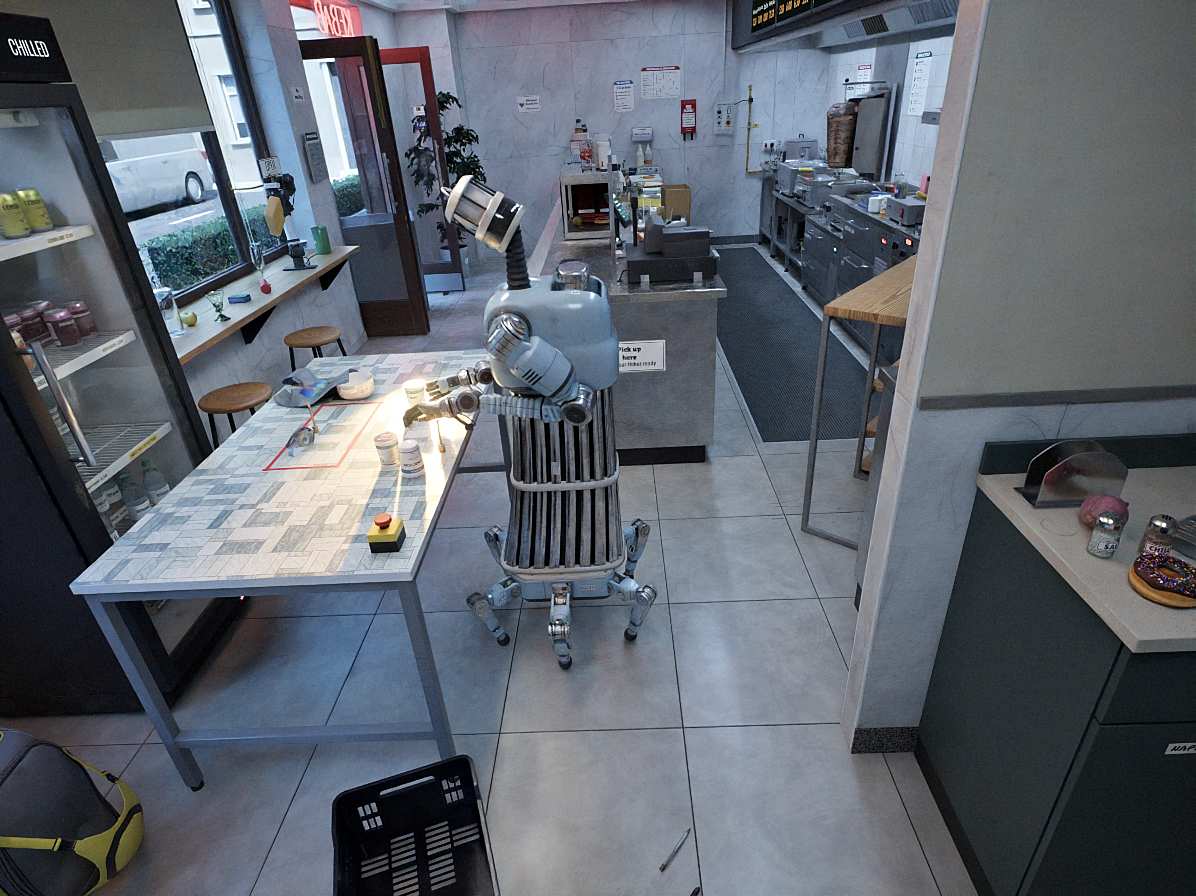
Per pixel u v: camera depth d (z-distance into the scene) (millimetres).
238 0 4099
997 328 1335
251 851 1771
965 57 1147
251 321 3714
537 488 2118
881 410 2122
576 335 1855
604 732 2038
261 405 3912
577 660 2303
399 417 2302
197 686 2293
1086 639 1157
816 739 1976
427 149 6551
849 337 4986
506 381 1932
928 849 1680
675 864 1681
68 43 2830
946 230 1247
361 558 1598
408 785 1917
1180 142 1173
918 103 5137
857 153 5765
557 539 2217
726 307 5828
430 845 1759
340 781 1940
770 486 3220
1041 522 1301
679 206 4270
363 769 1971
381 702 2188
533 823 1796
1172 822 1257
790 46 7094
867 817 1761
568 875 1672
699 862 1683
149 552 1669
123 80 3139
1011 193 1215
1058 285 1293
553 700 2156
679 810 1806
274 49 4249
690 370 3198
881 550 1626
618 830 1766
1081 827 1267
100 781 1984
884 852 1679
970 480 1501
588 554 2247
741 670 2223
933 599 1664
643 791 1860
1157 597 1079
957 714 1634
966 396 1396
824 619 2411
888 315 2291
